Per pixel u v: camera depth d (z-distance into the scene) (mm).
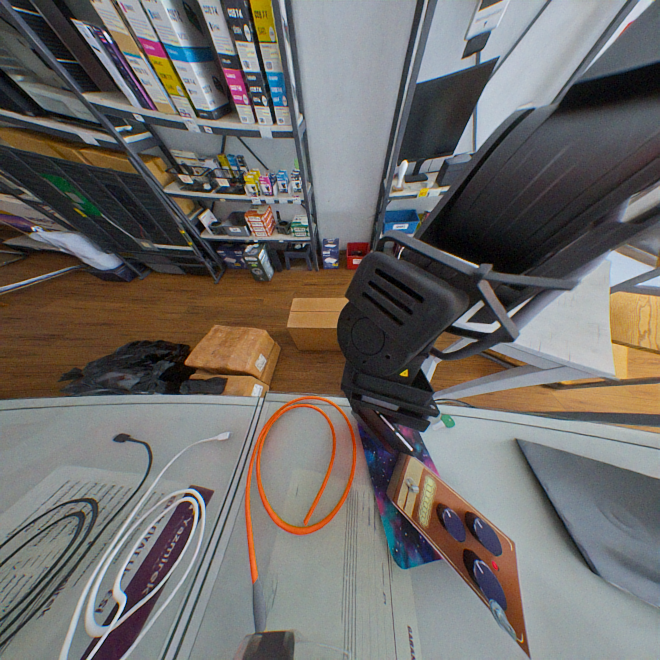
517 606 216
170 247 1851
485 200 93
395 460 301
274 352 1425
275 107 1182
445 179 1395
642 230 73
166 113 1277
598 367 376
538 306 93
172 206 1662
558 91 1407
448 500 248
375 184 1717
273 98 1160
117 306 1949
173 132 1617
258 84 1132
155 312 1887
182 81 1218
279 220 1948
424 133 1372
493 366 1382
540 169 83
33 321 1849
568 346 401
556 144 81
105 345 1670
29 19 1265
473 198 96
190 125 1281
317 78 1325
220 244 2154
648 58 76
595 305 458
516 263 96
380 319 84
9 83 1425
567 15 1250
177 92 1219
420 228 108
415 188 1456
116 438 345
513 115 93
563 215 80
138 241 1851
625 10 1241
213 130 1280
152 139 1595
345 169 1642
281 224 1869
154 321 1816
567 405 1231
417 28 1187
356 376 163
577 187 78
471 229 101
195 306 1922
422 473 262
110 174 1514
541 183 82
